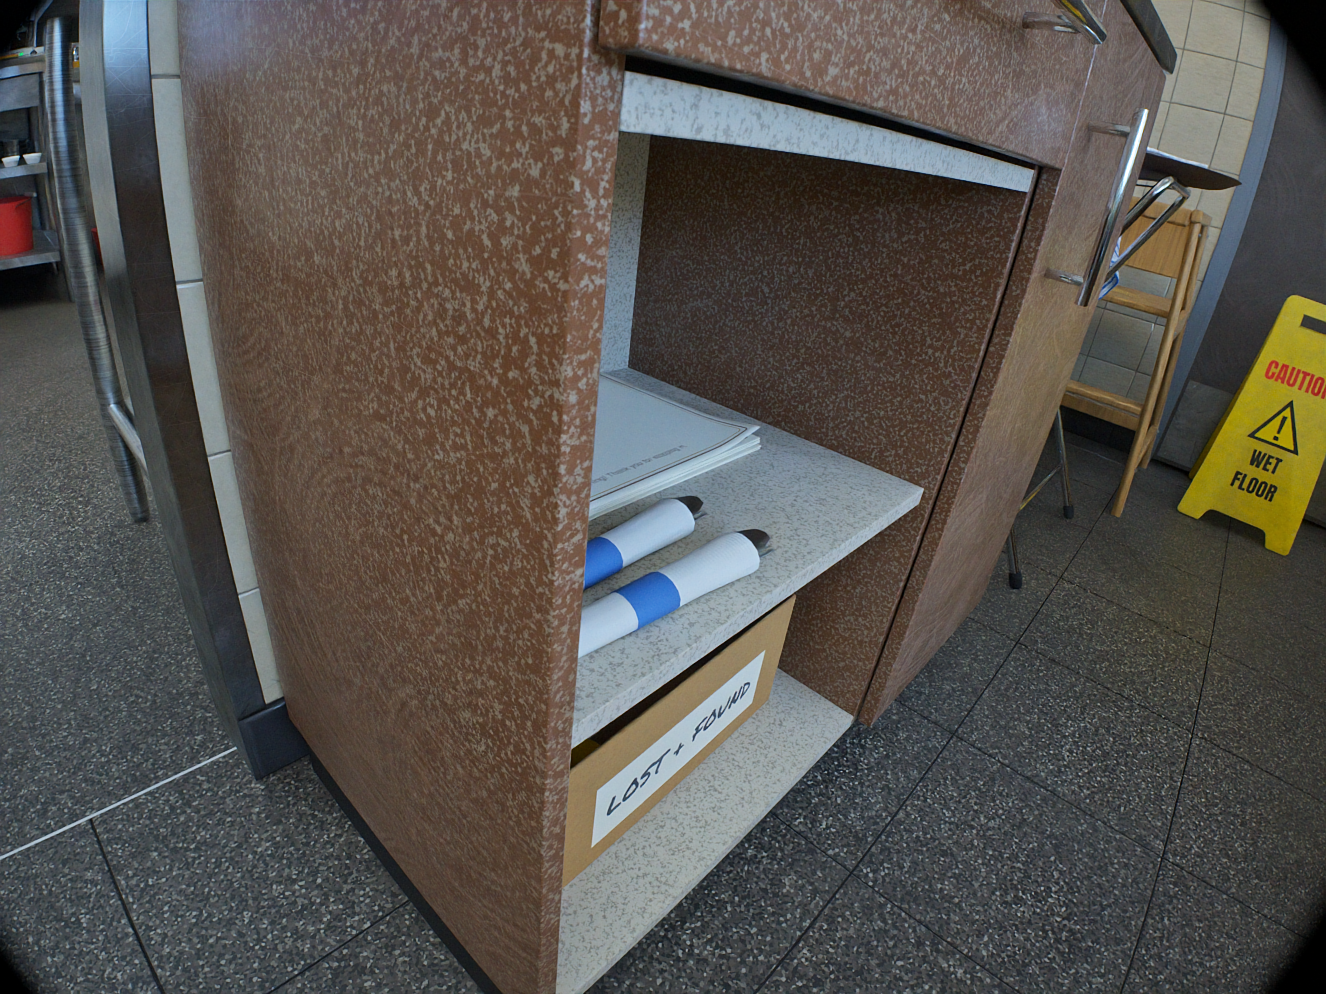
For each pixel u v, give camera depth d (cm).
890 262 63.1
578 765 52.0
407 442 33.7
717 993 62.0
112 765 74.1
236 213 41.7
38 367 176.0
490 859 43.4
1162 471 199.0
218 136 40.7
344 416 38.1
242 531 64.0
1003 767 90.6
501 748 36.7
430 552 35.5
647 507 57.8
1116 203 53.2
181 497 58.1
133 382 58.1
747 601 47.7
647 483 59.3
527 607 30.4
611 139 21.2
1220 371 185.4
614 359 88.2
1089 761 92.6
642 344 87.7
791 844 77.5
